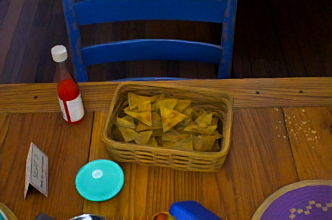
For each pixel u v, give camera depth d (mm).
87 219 749
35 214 849
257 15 2459
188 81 1067
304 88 1041
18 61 2274
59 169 914
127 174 901
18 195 877
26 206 861
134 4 1144
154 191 874
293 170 896
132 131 908
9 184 895
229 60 1208
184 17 1165
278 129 964
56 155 937
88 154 938
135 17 1172
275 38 2329
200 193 868
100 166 890
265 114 993
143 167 911
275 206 838
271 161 911
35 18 2503
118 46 1212
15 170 916
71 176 902
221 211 841
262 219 821
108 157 930
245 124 976
